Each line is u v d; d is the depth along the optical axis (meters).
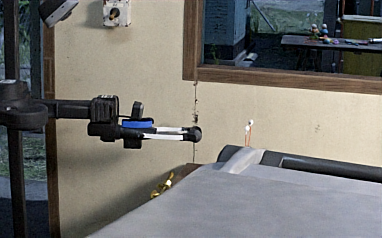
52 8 1.778
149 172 2.188
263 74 2.019
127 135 1.848
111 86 2.142
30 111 1.654
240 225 0.700
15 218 1.876
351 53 6.554
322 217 0.757
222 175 0.952
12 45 1.744
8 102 1.660
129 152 2.186
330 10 7.536
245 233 0.671
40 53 4.941
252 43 10.309
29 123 1.629
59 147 2.240
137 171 2.197
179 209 0.745
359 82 1.959
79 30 2.118
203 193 0.832
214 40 8.539
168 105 2.115
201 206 0.767
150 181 2.195
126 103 2.145
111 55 2.115
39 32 4.898
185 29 2.037
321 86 1.988
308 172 1.094
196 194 0.823
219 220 0.713
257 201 0.812
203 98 2.084
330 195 0.875
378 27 6.413
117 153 2.196
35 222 3.406
